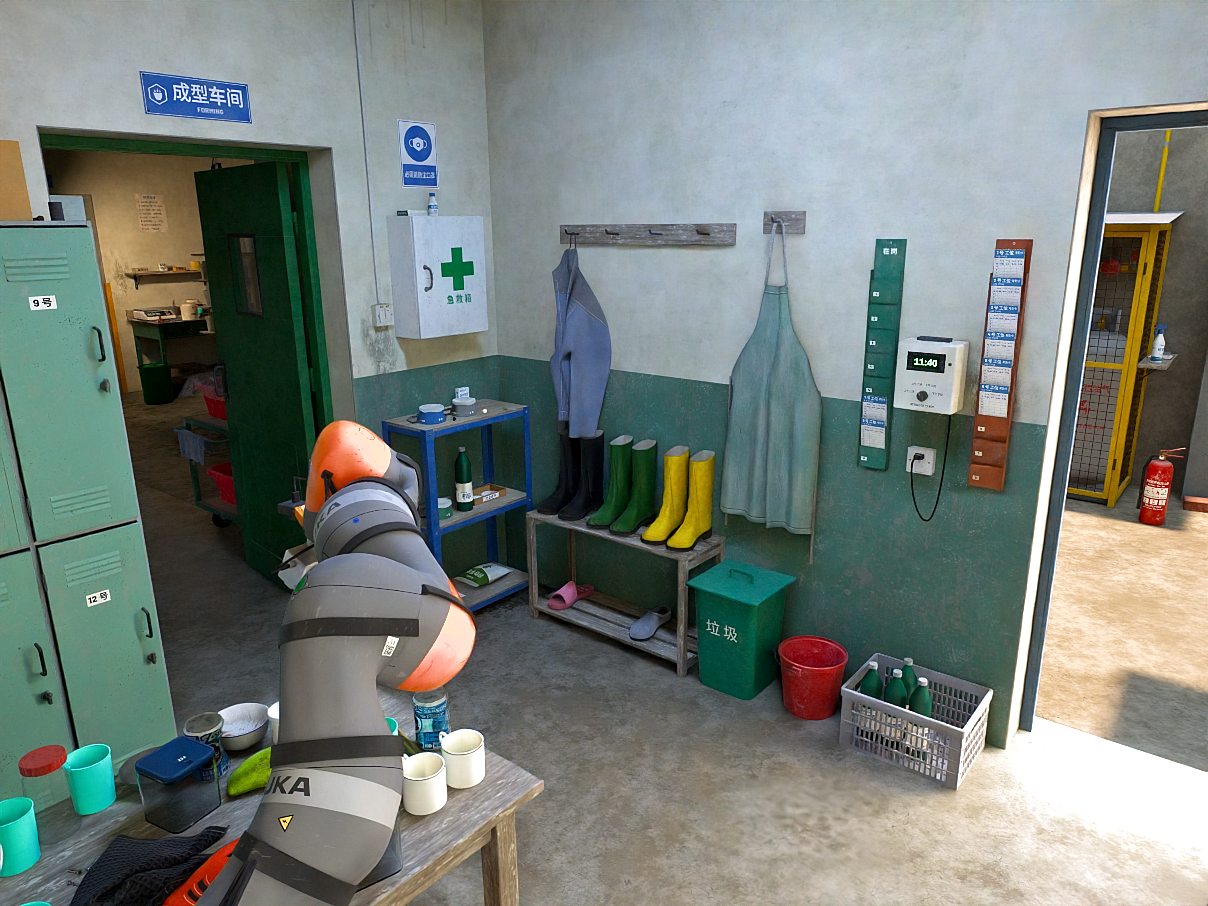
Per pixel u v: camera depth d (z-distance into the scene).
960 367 2.592
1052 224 2.424
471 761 1.536
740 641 3.083
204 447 4.581
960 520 2.777
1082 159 2.343
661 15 3.088
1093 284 2.533
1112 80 2.261
